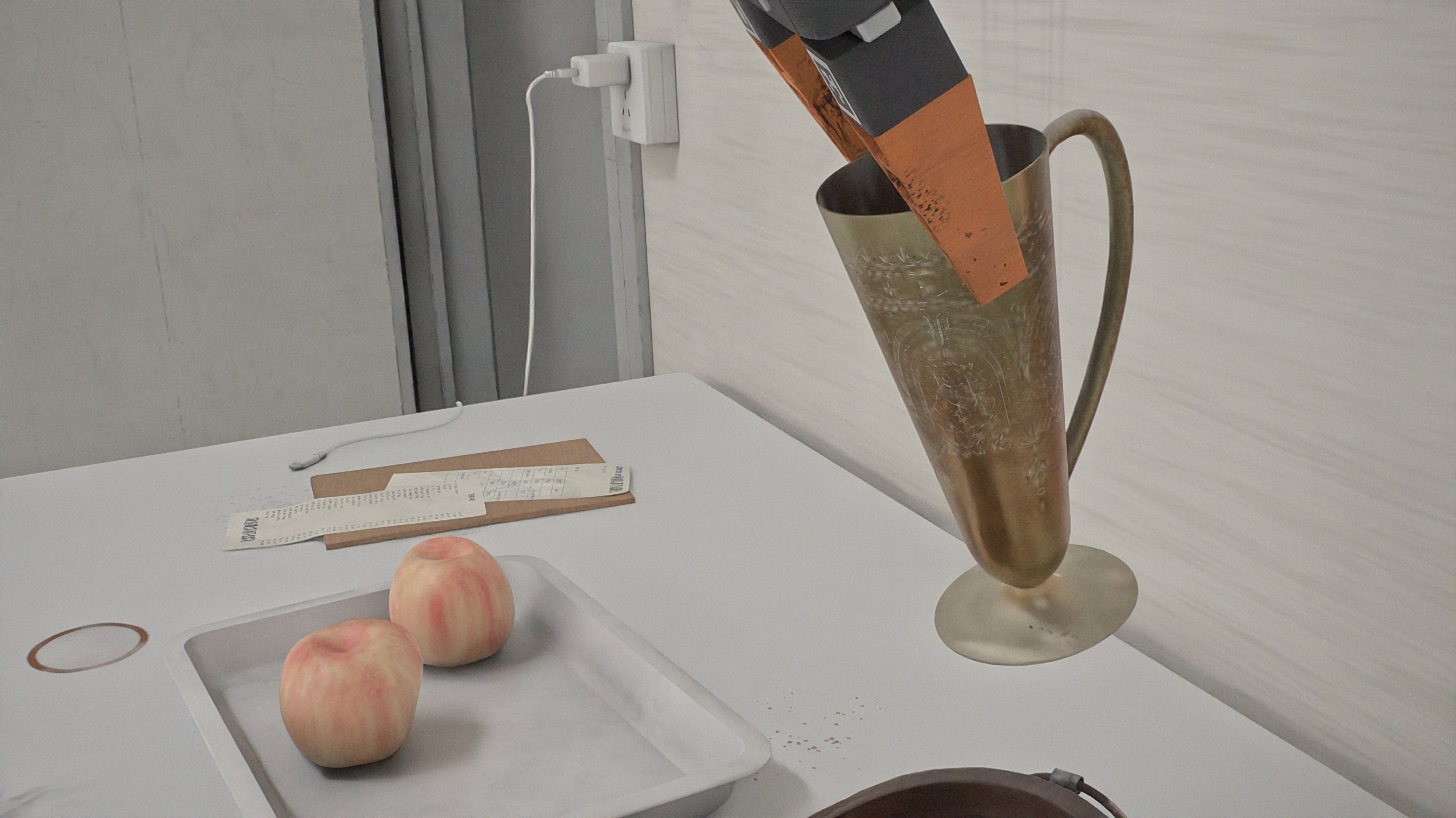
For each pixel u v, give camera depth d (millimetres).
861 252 442
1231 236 760
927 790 571
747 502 1085
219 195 2441
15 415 2426
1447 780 684
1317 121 695
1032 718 774
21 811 730
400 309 2580
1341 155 685
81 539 1073
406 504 1094
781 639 874
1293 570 756
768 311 1288
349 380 2585
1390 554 695
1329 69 684
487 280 2683
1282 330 737
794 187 1206
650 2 1425
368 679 727
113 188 2387
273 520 1088
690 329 1460
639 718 785
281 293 2512
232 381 2523
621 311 1600
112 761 772
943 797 574
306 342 2545
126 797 738
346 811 717
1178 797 698
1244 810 685
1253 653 792
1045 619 499
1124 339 852
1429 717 688
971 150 392
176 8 2350
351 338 2568
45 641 913
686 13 1350
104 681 859
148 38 2348
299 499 1132
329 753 732
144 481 1186
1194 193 780
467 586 823
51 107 2328
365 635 750
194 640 839
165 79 2371
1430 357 657
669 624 899
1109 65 826
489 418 1303
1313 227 708
